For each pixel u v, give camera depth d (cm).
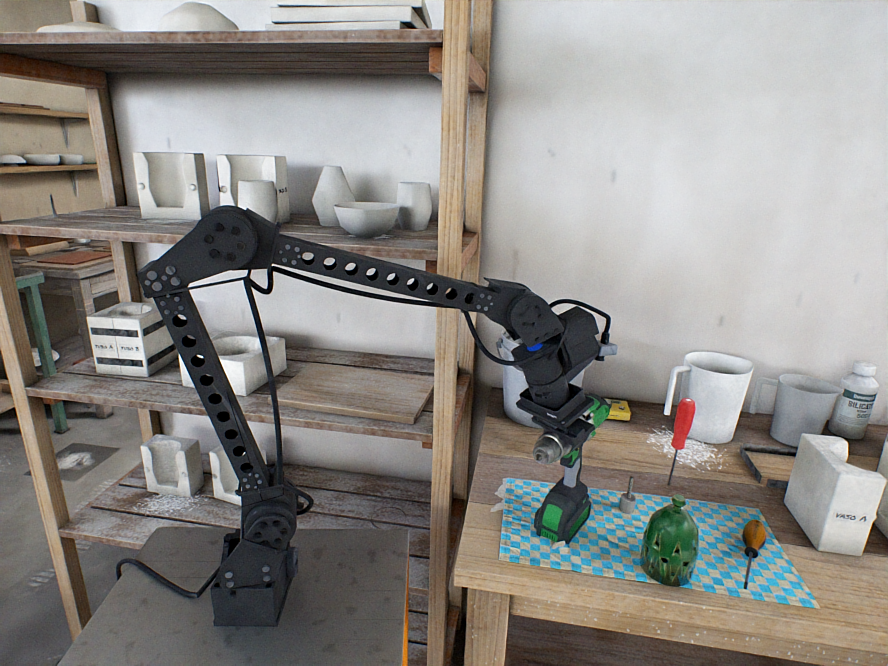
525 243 136.5
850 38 111.9
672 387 122.4
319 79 133.1
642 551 85.1
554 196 131.8
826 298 128.0
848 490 86.2
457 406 126.7
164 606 78.9
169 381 130.9
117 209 142.3
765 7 112.8
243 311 156.7
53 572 192.2
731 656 145.1
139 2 135.0
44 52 109.3
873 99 114.4
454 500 157.2
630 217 130.2
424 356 151.0
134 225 116.5
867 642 75.8
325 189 120.0
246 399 122.8
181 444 150.5
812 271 126.7
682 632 86.7
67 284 278.0
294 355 149.1
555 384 78.3
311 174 140.8
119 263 153.9
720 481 109.1
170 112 142.3
